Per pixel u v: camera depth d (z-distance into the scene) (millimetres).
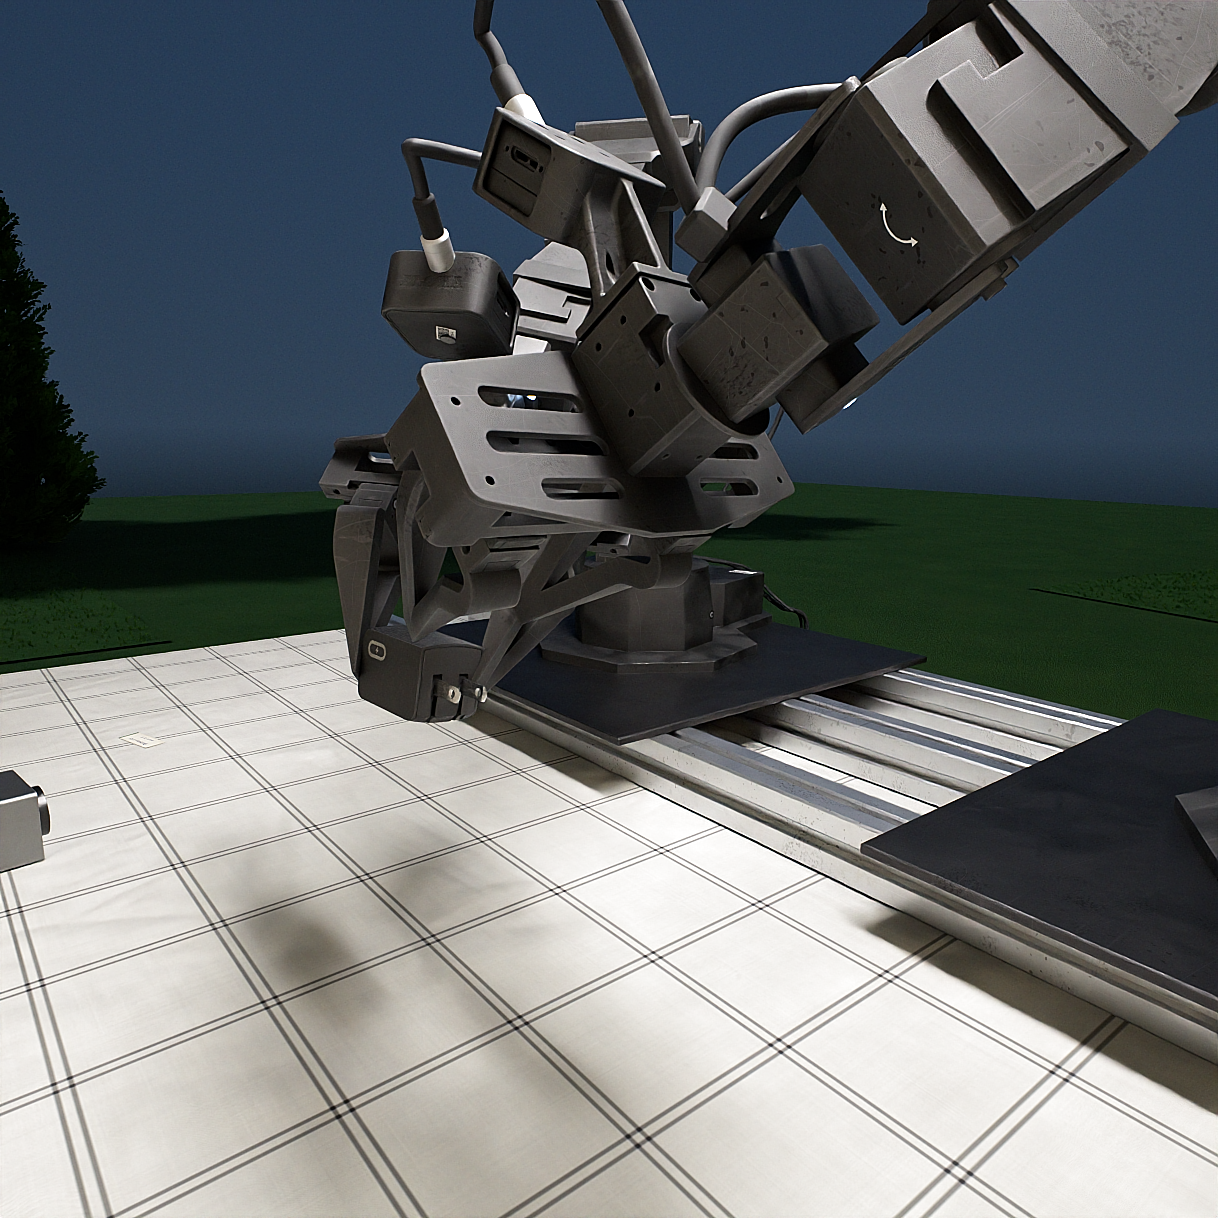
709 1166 307
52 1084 342
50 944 432
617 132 674
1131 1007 383
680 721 629
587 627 811
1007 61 198
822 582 6401
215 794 607
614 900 477
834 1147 316
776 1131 322
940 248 195
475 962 420
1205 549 8587
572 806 595
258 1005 388
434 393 226
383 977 408
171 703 804
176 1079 345
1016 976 417
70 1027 374
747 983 407
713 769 567
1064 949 409
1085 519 11555
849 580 6505
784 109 240
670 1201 293
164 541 8106
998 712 706
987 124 189
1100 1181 305
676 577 328
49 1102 333
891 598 5812
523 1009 387
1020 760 581
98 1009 385
